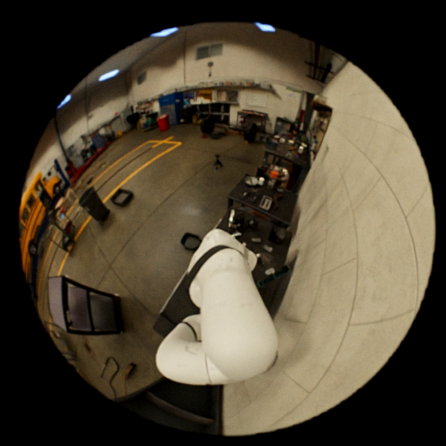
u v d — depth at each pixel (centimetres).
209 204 221.1
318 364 13.2
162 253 171.0
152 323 117.6
